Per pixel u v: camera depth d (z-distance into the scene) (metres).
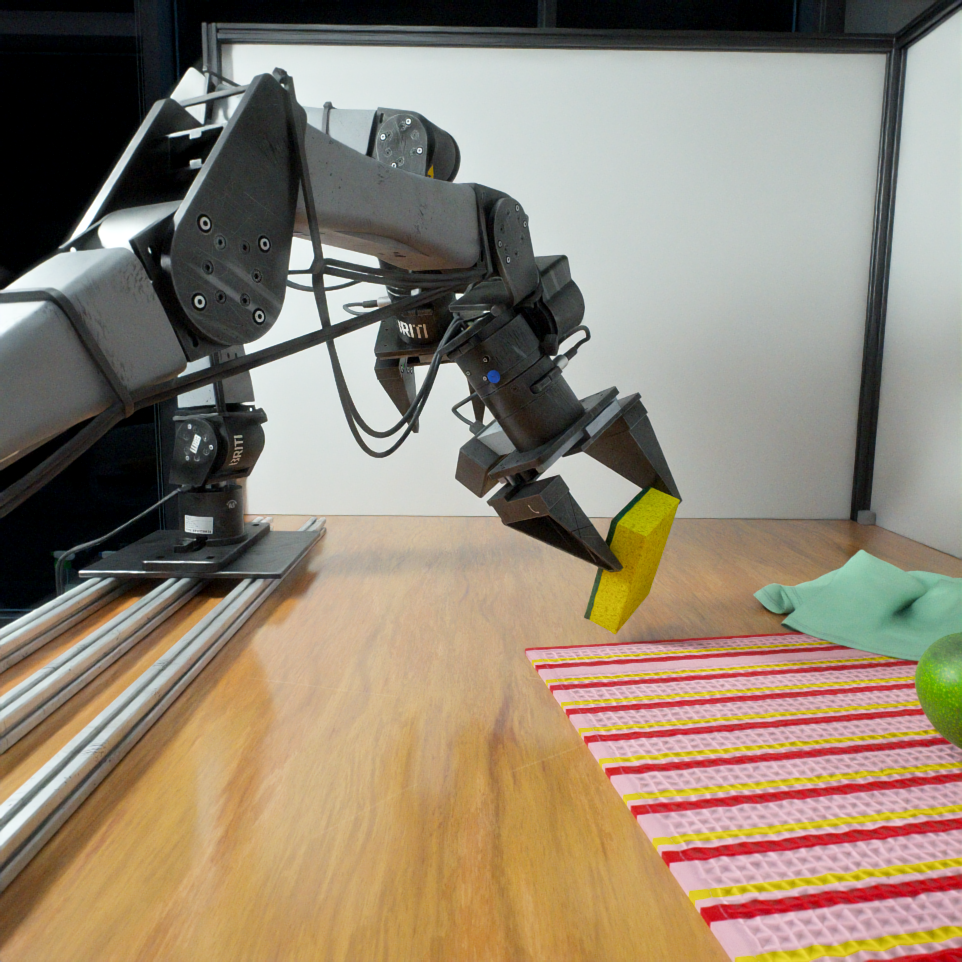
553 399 0.599
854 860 0.362
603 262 1.130
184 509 0.813
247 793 0.418
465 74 1.092
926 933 0.315
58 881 0.346
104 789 0.420
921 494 1.032
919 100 1.046
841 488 1.181
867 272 1.136
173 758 0.454
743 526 1.129
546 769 0.446
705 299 1.139
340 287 0.749
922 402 1.032
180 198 0.409
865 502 1.165
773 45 1.072
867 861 0.361
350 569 0.872
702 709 0.519
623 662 0.599
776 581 0.842
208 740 0.476
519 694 0.547
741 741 0.475
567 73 1.093
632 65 1.092
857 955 0.303
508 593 0.787
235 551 0.802
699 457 1.172
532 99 1.097
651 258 1.130
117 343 0.319
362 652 0.623
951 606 0.684
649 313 1.141
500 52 1.088
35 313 0.296
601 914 0.329
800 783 0.428
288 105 0.375
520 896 0.340
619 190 1.116
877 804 0.408
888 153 1.093
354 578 0.836
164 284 0.335
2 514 0.280
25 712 0.478
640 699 0.533
